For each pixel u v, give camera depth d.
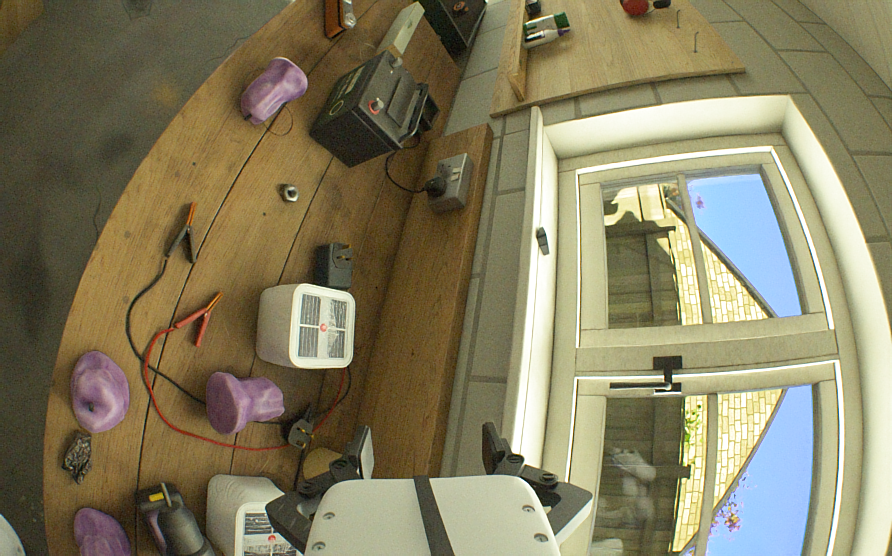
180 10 0.796
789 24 0.581
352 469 0.155
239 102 0.450
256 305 0.489
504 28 1.293
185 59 0.897
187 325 0.378
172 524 0.169
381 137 0.595
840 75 0.444
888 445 0.223
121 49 0.611
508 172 0.835
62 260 0.544
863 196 0.363
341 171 0.674
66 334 0.207
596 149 0.897
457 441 0.592
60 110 0.446
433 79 1.027
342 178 0.676
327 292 0.501
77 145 0.552
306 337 0.459
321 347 0.482
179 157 0.365
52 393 0.173
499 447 0.180
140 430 0.283
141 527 0.232
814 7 0.514
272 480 0.458
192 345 0.382
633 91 0.762
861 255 0.366
